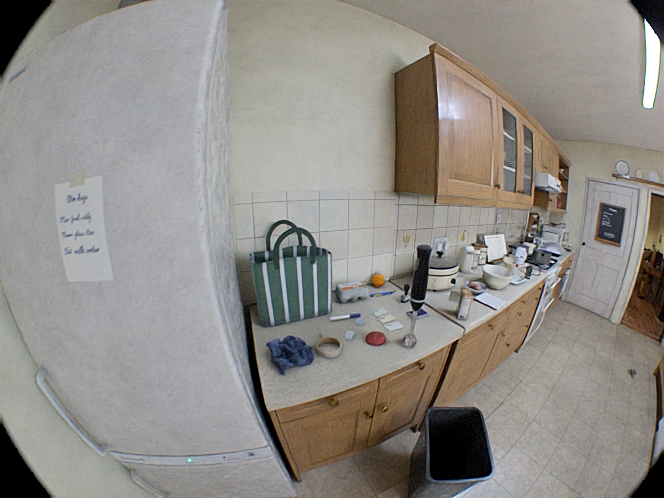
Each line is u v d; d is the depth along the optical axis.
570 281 2.310
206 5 0.177
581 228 2.093
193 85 0.227
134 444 0.284
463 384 1.097
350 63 0.896
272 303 0.821
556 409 0.895
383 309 0.994
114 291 0.243
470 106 0.886
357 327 0.862
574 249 2.102
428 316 0.923
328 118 0.943
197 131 0.254
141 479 0.319
